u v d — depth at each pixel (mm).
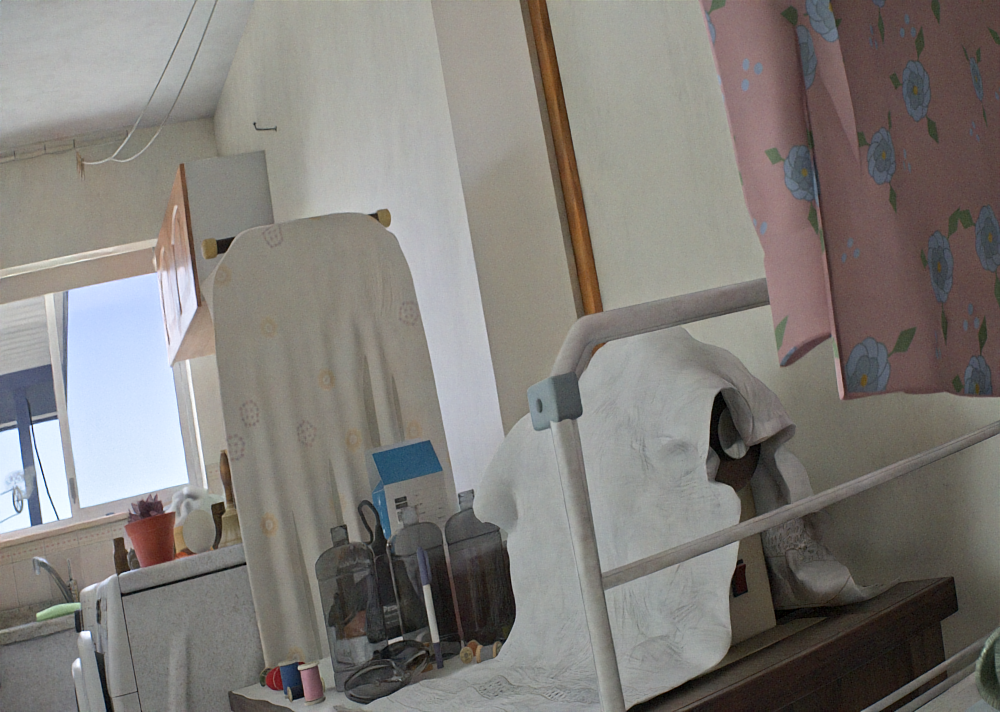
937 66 668
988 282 653
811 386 1348
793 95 608
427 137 2368
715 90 1447
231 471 2090
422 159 2409
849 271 595
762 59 610
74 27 3345
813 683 931
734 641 1072
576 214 1793
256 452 2122
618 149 1686
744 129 622
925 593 1007
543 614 1234
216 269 2172
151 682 2015
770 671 912
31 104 3743
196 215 3561
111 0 3278
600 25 1685
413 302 2325
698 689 930
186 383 4517
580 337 756
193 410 4487
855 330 589
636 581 1061
